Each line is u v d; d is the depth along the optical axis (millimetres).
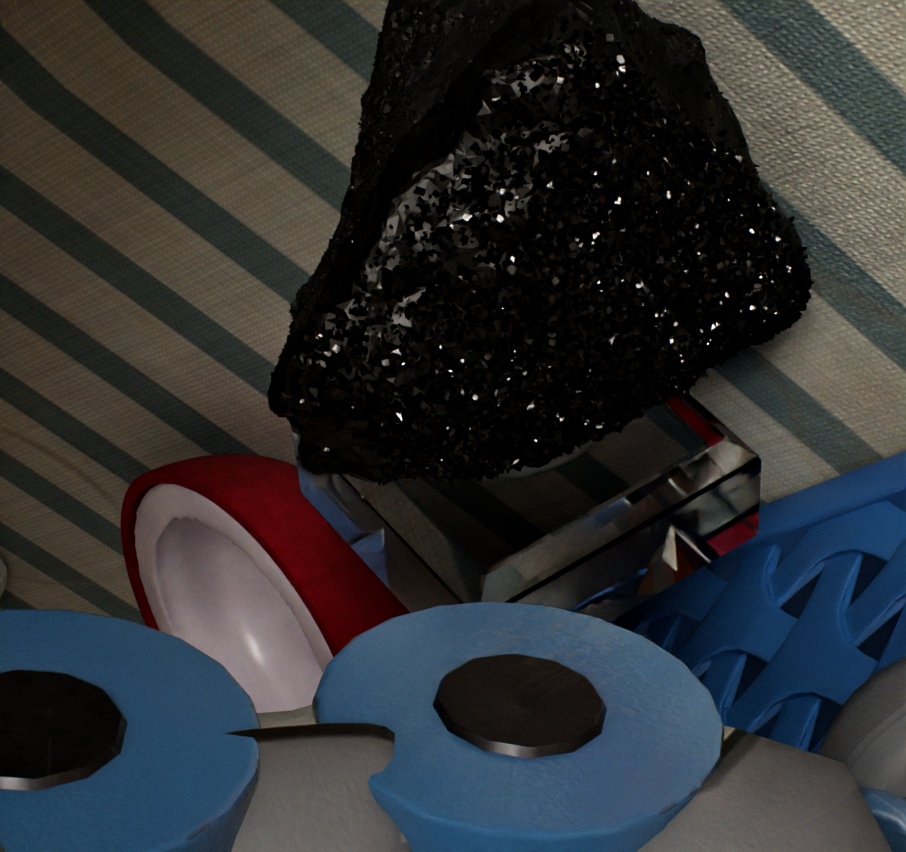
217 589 356
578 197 217
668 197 226
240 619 358
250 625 358
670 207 228
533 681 123
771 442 297
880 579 278
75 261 310
